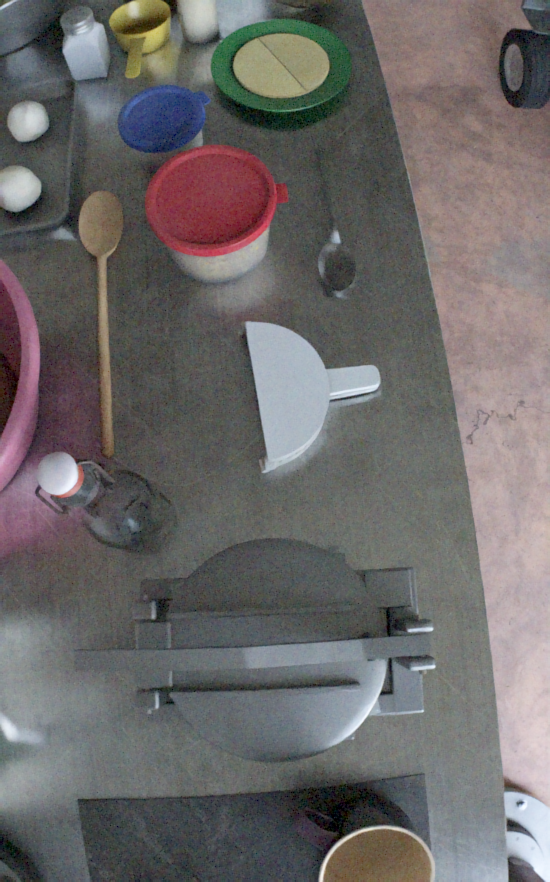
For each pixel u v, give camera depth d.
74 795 0.525
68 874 0.505
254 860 0.509
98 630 0.562
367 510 0.586
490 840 0.512
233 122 0.691
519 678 1.347
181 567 0.575
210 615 0.519
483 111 1.710
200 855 0.510
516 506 1.439
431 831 0.516
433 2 1.834
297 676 0.513
